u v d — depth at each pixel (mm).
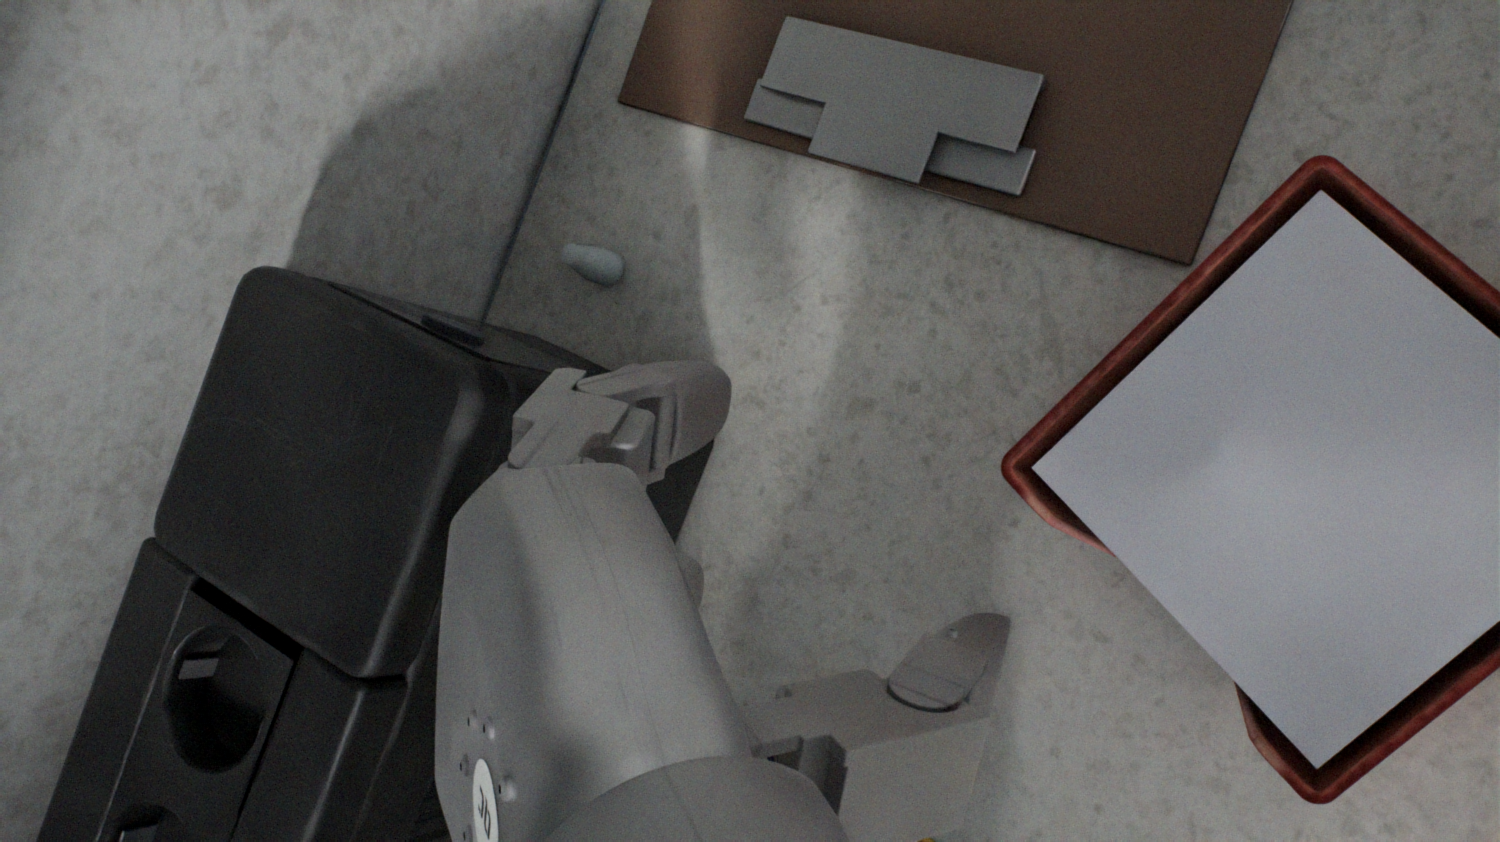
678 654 205
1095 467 296
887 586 422
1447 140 360
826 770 227
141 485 405
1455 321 266
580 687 196
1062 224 405
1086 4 408
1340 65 375
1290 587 276
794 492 441
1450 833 344
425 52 437
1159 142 393
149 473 406
